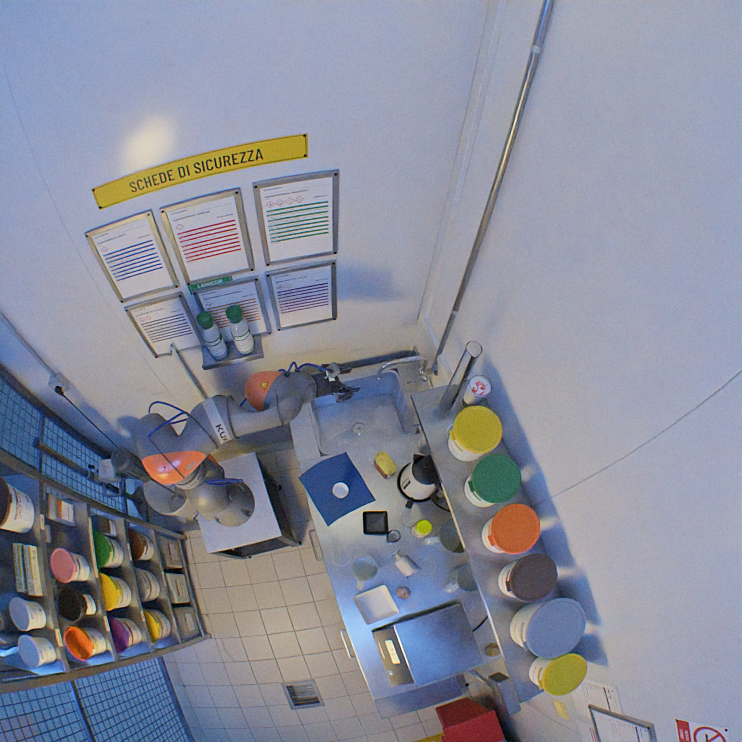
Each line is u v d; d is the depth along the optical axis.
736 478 0.369
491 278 1.053
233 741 1.259
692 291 0.436
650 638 0.507
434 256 1.354
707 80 0.267
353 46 0.680
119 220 0.845
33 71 0.370
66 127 0.544
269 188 0.967
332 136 0.896
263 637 1.775
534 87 0.629
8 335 0.934
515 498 1.050
